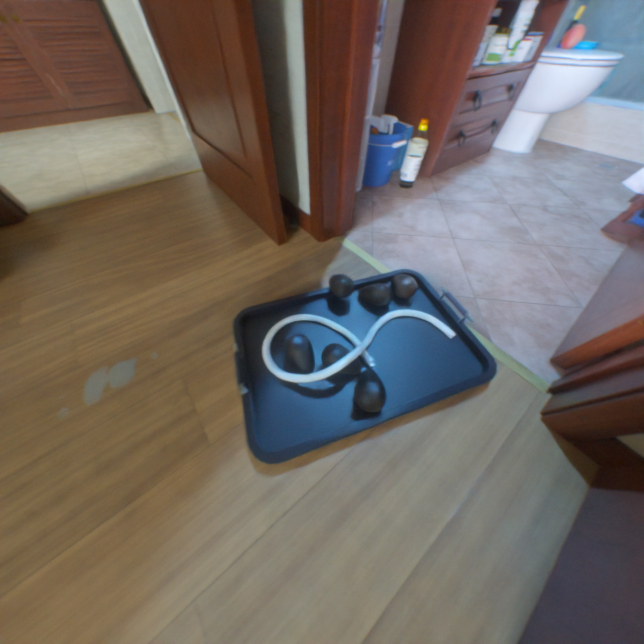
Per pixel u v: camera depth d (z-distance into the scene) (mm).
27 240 869
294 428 466
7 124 1638
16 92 1569
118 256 814
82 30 1568
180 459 444
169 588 344
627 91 1819
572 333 583
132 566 358
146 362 567
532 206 1041
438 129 1066
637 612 257
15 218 927
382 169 1080
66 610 331
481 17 795
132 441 462
